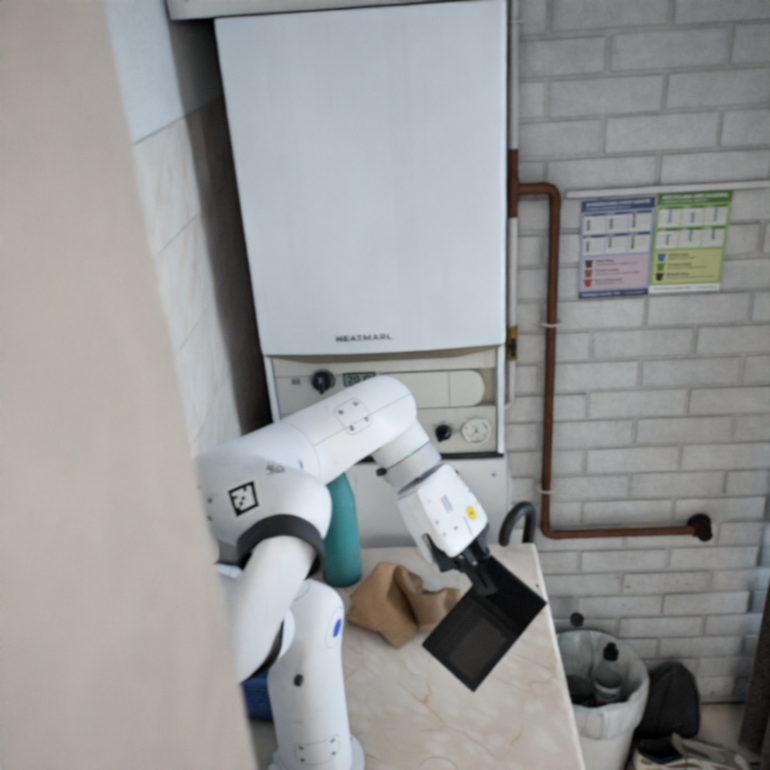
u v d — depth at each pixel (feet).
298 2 3.940
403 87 4.020
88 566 0.428
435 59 3.966
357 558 4.657
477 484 5.169
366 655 4.193
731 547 6.616
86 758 0.415
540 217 5.430
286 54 3.976
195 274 4.275
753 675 6.566
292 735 3.300
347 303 4.545
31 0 0.391
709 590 6.842
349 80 4.010
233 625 2.101
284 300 4.576
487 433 5.052
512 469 6.339
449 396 4.935
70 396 0.415
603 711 6.177
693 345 5.838
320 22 3.898
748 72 4.986
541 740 3.654
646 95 5.064
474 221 4.340
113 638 0.456
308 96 4.057
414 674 4.056
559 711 3.793
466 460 5.104
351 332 4.624
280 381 4.933
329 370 4.889
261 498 2.287
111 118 0.486
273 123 4.135
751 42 4.910
